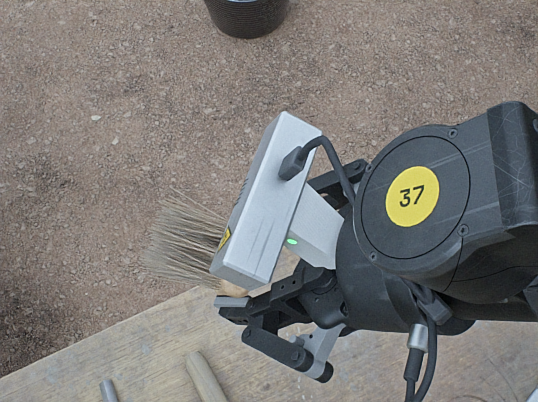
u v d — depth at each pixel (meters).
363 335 0.797
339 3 2.167
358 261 0.313
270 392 0.771
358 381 0.773
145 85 2.052
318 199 0.330
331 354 0.788
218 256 0.307
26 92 2.055
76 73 2.080
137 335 0.807
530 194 0.201
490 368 0.774
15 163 1.942
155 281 1.763
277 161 0.317
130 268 1.783
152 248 0.402
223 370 0.784
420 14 2.135
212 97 2.021
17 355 1.689
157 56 2.098
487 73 2.022
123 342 0.804
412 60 2.055
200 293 0.828
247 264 0.296
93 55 2.109
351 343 0.793
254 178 0.314
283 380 0.777
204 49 2.105
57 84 2.064
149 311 0.820
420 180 0.233
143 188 1.890
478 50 2.063
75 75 2.077
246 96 2.019
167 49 2.110
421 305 0.288
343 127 1.955
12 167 1.936
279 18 2.073
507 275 0.235
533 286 0.260
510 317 0.279
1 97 2.050
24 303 1.750
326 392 0.769
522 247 0.215
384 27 2.117
